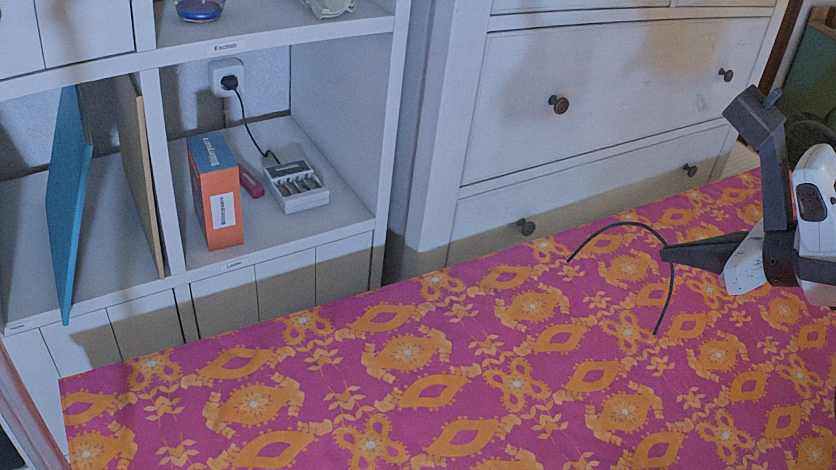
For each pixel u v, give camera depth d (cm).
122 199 101.4
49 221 91.4
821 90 248.1
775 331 95.8
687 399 83.0
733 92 136.3
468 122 93.8
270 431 73.1
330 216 103.9
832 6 236.8
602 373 86.0
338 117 108.1
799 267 42.1
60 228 80.2
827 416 81.2
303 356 83.3
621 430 78.1
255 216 101.7
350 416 76.4
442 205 102.0
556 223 125.1
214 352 81.8
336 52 102.4
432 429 76.1
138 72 69.3
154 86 70.4
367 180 104.0
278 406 76.3
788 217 45.4
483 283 98.8
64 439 95.1
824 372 88.7
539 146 107.2
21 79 60.3
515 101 97.1
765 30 128.5
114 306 85.8
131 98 74.9
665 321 95.7
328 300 111.0
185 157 113.4
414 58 93.1
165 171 78.0
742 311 99.2
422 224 102.5
